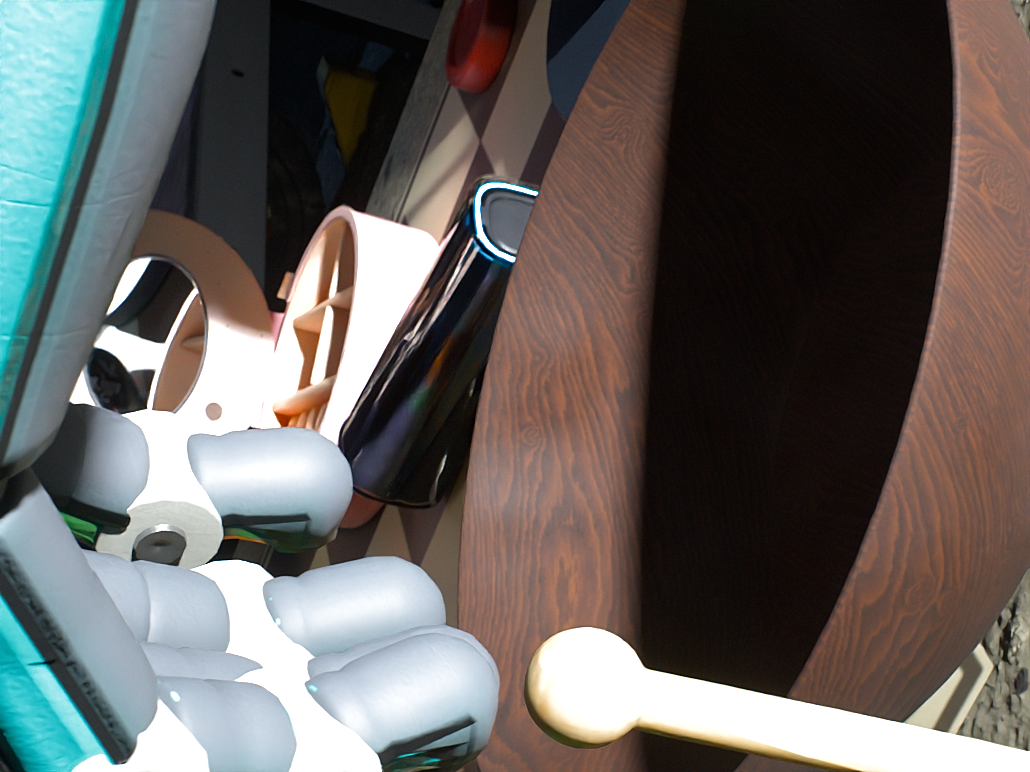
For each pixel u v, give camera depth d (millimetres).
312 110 4497
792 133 415
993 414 290
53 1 84
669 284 437
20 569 103
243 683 124
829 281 420
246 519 161
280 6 1801
